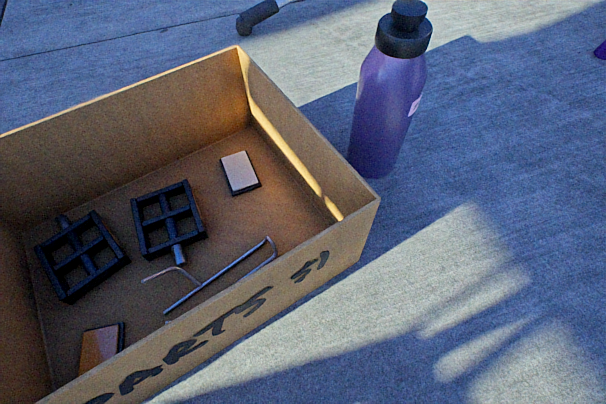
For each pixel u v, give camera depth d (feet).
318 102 1.874
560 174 1.576
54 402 0.717
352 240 1.082
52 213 1.453
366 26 2.275
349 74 2.001
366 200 1.014
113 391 0.874
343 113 1.823
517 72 1.984
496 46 2.126
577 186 1.538
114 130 1.328
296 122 1.199
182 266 1.317
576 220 1.443
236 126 1.695
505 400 1.092
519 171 1.590
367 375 1.139
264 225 1.435
